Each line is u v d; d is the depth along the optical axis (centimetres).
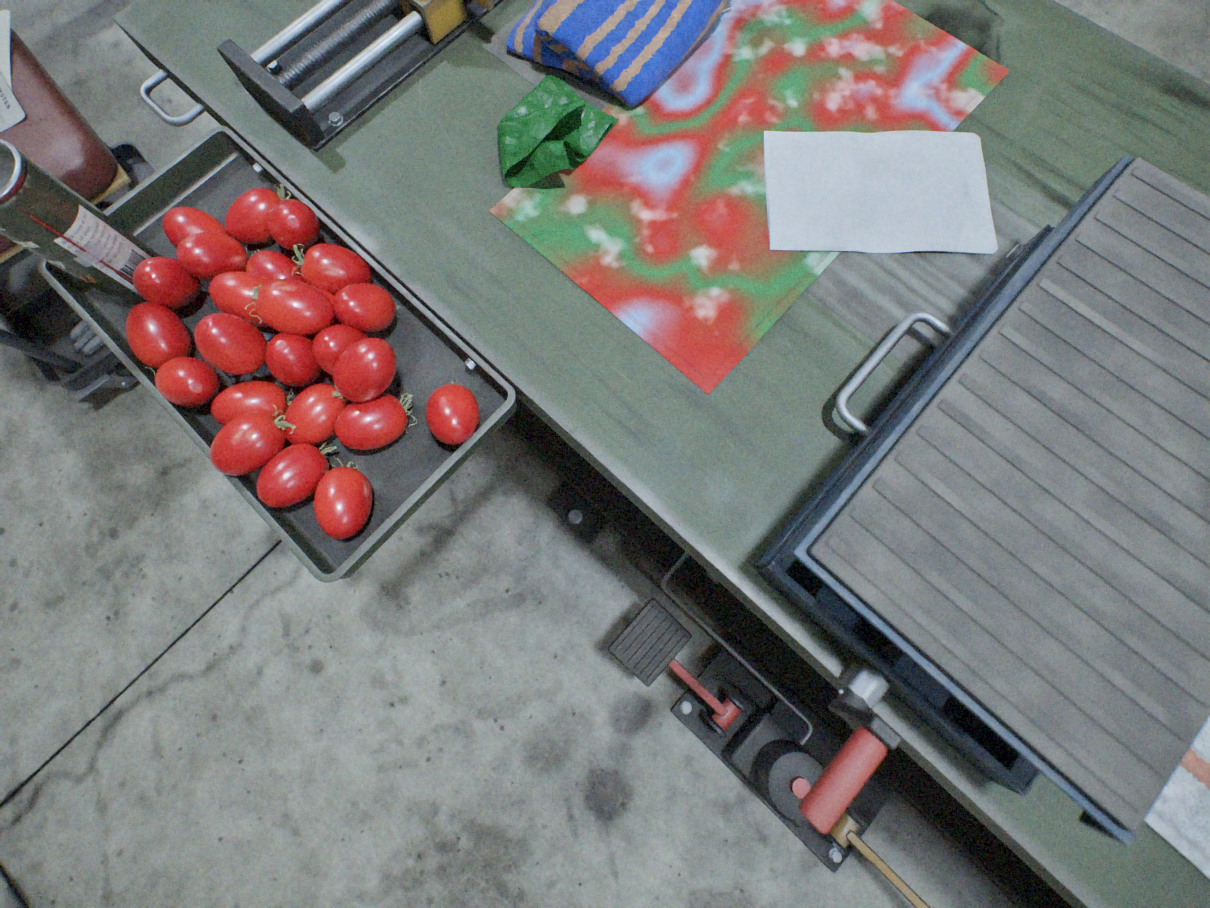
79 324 109.3
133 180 119.6
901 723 47.5
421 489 55.2
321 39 67.7
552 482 109.6
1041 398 40.4
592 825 94.5
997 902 90.3
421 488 55.3
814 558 38.4
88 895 94.2
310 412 56.2
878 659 44.6
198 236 59.1
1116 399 40.4
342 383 53.7
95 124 134.6
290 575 106.4
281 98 59.7
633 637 84.6
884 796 92.8
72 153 82.4
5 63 86.2
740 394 55.3
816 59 65.3
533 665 101.2
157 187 66.3
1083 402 40.4
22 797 98.2
